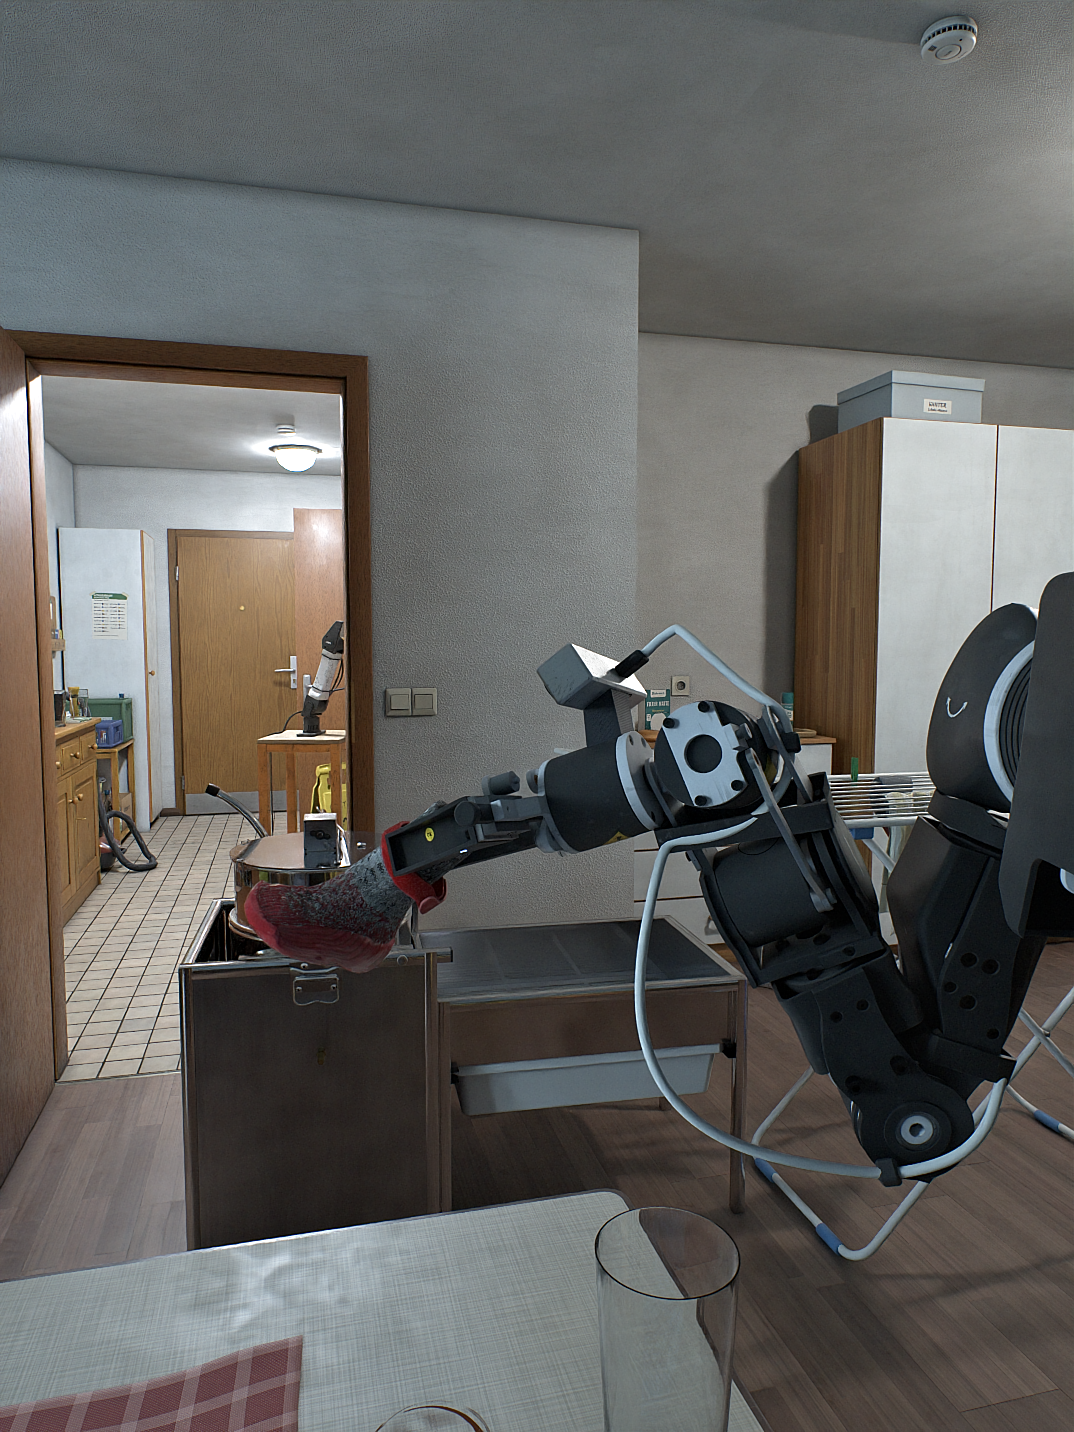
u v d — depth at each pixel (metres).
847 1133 2.322
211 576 6.671
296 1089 1.782
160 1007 3.149
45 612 2.591
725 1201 2.037
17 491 2.328
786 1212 1.997
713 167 2.469
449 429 2.745
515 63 2.029
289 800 3.820
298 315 2.619
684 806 0.530
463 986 2.308
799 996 0.483
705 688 3.940
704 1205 2.023
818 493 3.807
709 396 3.849
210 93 2.136
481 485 2.781
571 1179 2.123
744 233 2.863
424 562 2.756
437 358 2.722
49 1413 0.571
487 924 2.884
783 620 4.006
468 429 2.759
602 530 2.883
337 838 2.095
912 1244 1.889
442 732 2.806
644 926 0.493
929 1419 1.461
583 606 2.886
